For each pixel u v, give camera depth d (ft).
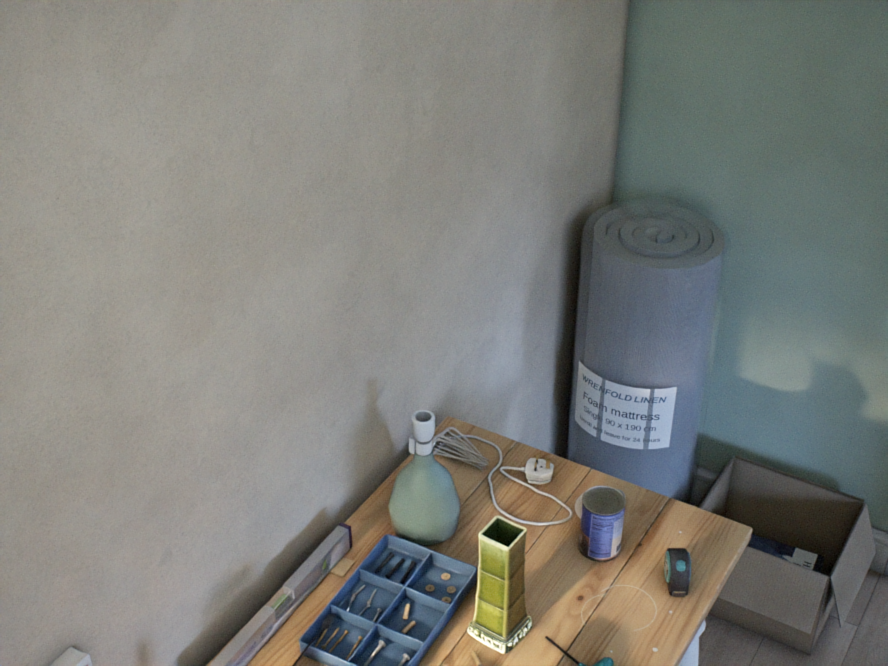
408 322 7.581
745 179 9.371
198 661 6.627
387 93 6.581
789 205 9.289
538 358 9.693
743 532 7.370
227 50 5.341
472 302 8.308
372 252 6.944
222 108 5.428
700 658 9.723
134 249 5.201
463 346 8.394
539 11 7.879
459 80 7.230
